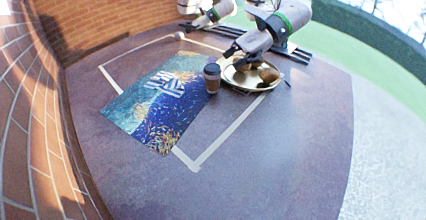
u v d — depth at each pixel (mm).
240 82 592
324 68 743
